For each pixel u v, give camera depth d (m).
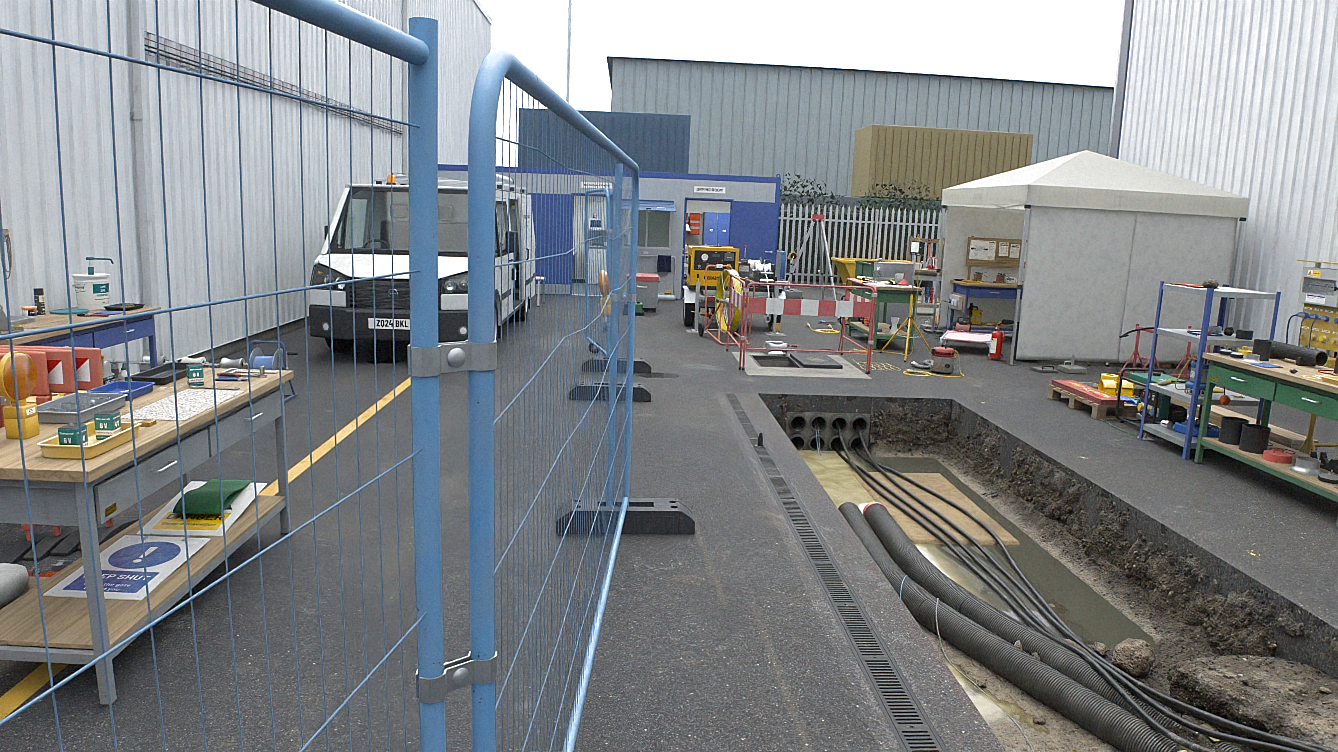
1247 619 4.426
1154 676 4.515
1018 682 4.324
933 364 10.315
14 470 2.699
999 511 7.144
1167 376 7.807
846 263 20.822
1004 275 13.746
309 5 0.829
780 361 11.096
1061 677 4.169
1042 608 5.280
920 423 8.850
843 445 8.561
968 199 12.661
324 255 9.725
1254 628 4.367
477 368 1.251
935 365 10.289
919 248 11.042
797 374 9.875
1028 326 11.143
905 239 24.128
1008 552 6.142
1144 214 10.935
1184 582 4.981
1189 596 4.936
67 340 5.667
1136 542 5.489
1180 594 5.013
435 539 1.246
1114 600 5.432
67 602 3.199
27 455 2.839
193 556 3.694
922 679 3.366
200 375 4.016
